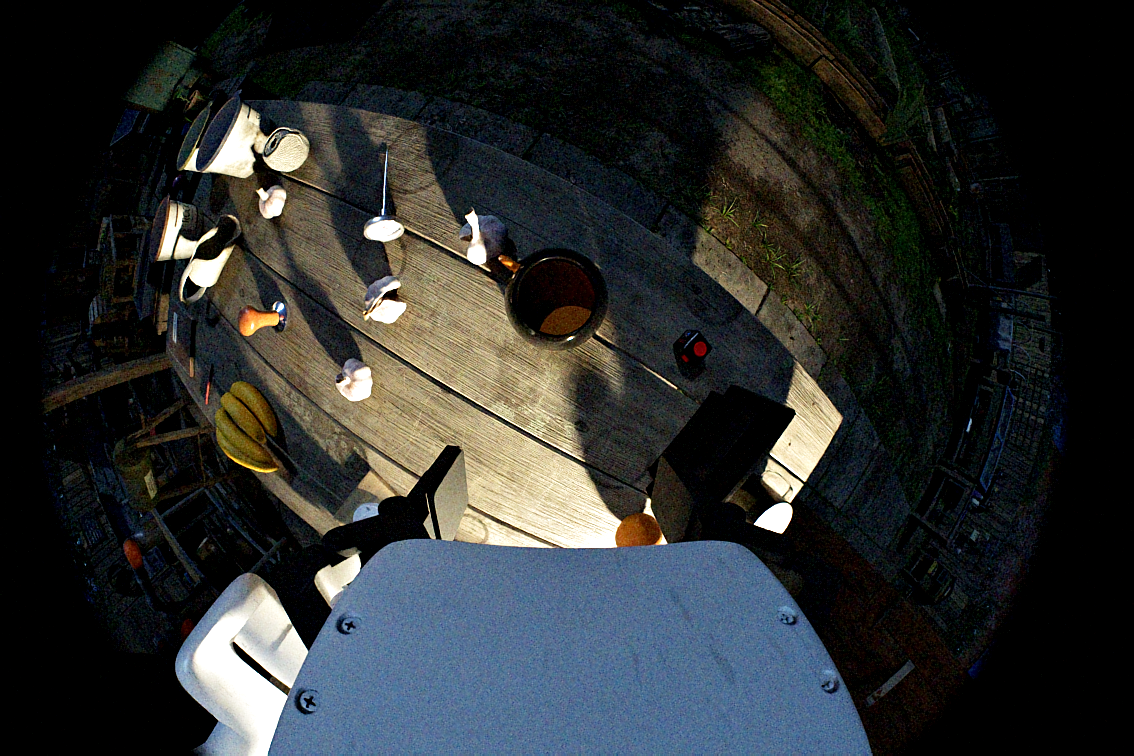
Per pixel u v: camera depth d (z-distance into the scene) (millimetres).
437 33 744
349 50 703
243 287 322
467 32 756
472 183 306
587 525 412
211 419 382
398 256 325
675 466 110
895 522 1551
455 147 293
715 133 907
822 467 1291
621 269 332
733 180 964
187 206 216
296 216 301
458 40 770
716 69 795
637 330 348
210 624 73
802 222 990
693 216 1010
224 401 301
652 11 676
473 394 366
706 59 781
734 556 53
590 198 312
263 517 1405
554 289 327
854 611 527
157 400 1203
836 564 752
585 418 373
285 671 108
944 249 736
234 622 99
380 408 371
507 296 289
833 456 1276
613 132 895
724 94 838
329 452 389
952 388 1192
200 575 616
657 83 846
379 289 297
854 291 1052
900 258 966
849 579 642
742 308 340
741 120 876
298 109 245
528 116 892
